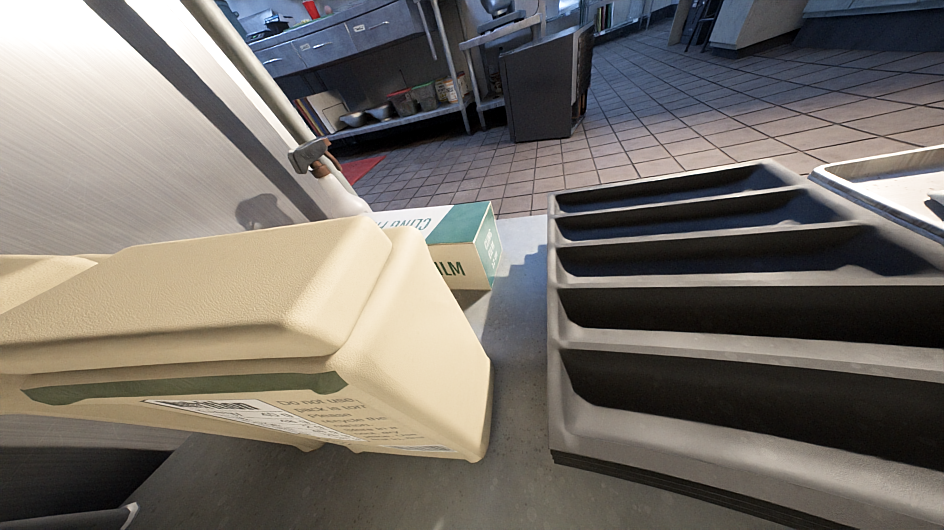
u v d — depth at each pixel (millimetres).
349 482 299
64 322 121
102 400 149
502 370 347
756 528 216
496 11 1792
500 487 261
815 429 189
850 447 181
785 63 1521
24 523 296
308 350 97
